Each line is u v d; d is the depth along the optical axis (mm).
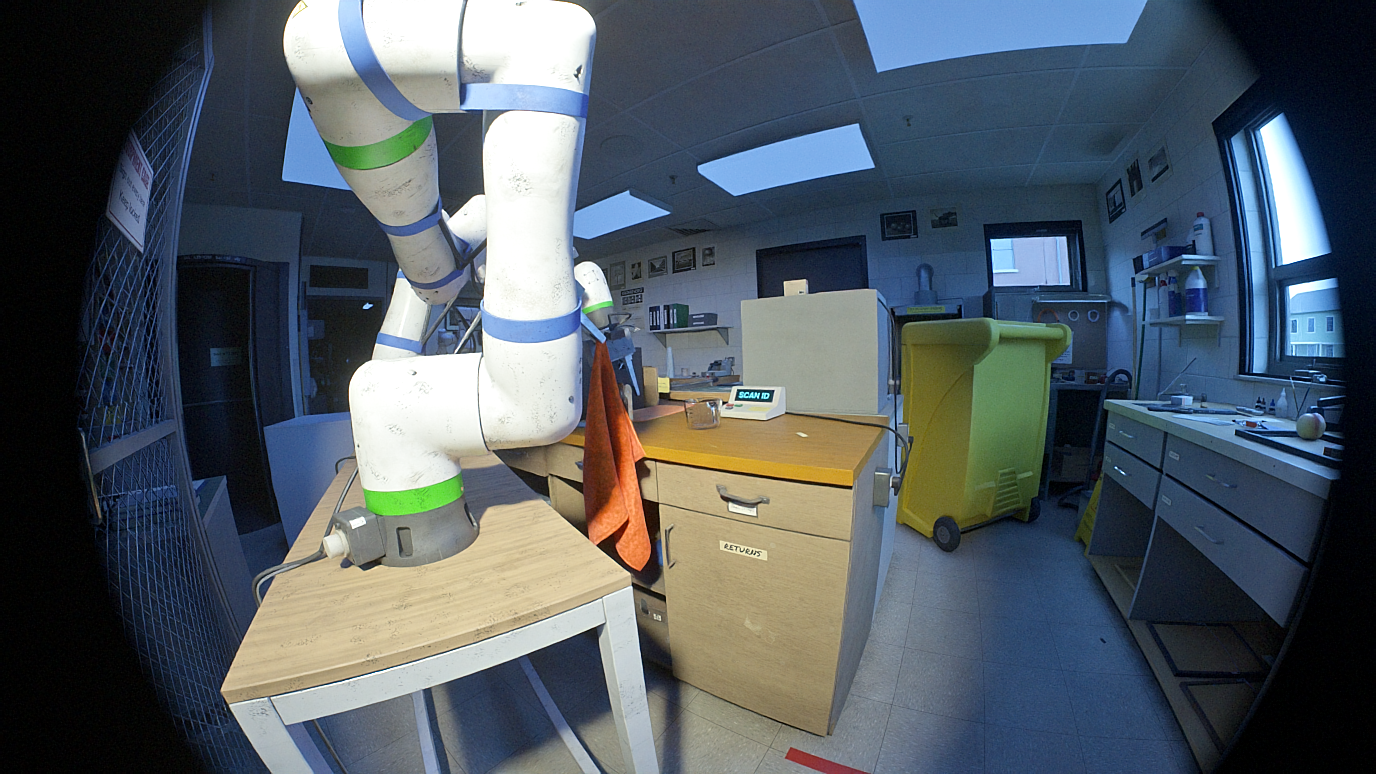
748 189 3012
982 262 2912
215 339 1997
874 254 3424
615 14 1208
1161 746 491
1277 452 414
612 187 3010
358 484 642
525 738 876
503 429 435
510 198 320
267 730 150
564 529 510
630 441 880
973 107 1718
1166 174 1301
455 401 400
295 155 1464
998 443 1866
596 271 1014
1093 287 2412
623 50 1438
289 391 2316
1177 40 739
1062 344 1777
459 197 2773
